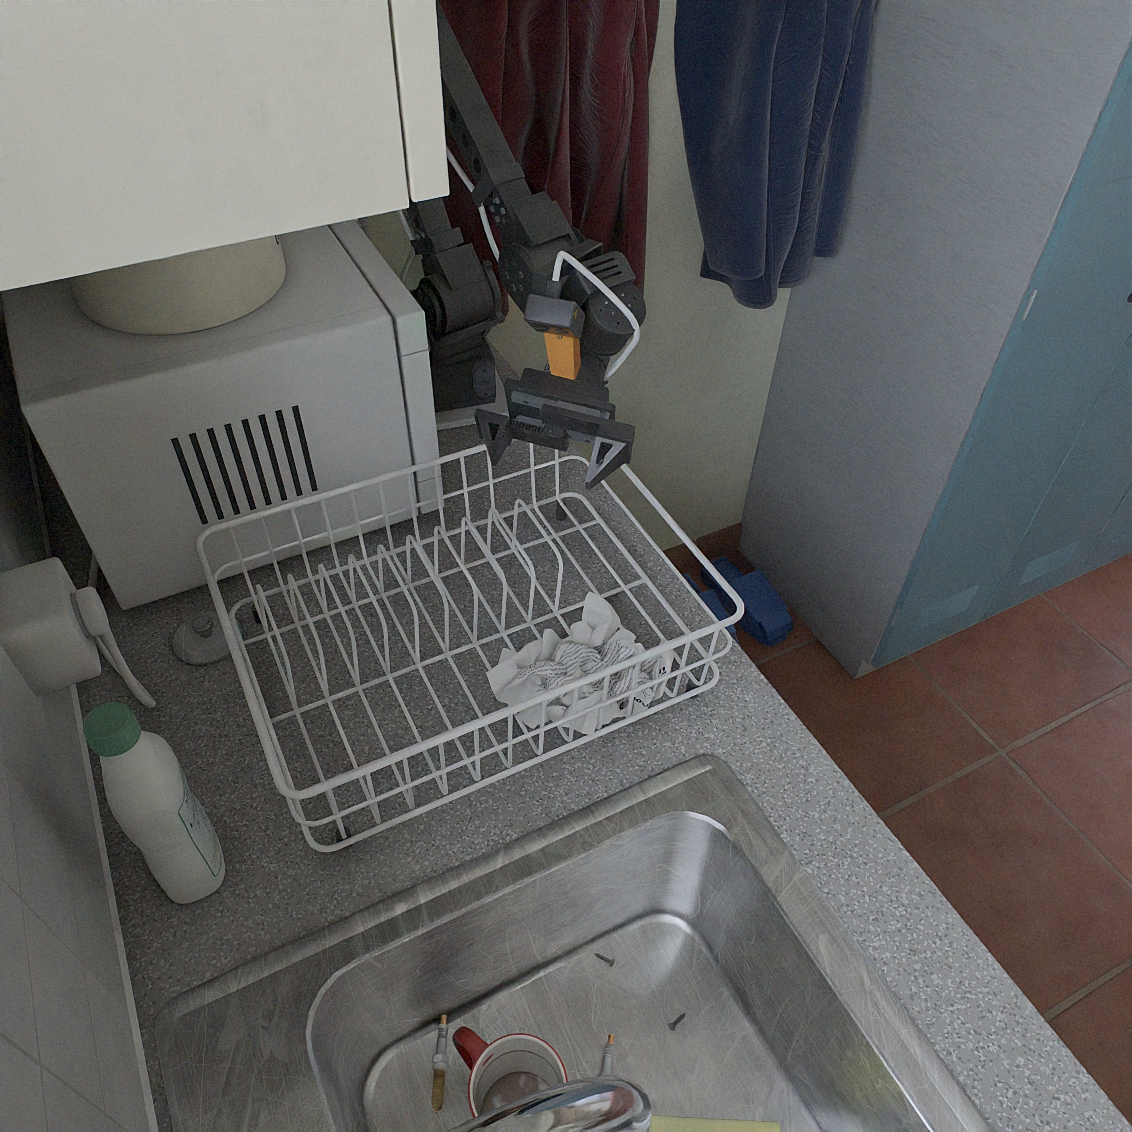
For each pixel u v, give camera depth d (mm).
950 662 2088
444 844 788
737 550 2324
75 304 870
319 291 893
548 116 1271
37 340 827
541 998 864
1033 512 1814
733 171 1409
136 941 727
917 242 1486
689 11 1329
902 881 771
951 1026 693
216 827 795
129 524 879
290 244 957
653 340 1729
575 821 800
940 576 1809
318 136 368
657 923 915
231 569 973
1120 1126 649
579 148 1332
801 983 753
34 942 540
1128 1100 1478
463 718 877
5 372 1174
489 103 1190
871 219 1558
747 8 1303
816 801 822
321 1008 705
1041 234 1284
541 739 796
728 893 828
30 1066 470
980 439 1527
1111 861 1761
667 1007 861
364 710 881
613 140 1255
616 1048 836
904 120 1431
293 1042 676
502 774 808
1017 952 1638
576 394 850
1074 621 2181
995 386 1443
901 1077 666
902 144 1449
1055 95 1202
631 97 1229
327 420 905
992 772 1891
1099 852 1776
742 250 1467
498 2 1119
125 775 636
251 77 343
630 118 1253
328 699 861
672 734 868
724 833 800
